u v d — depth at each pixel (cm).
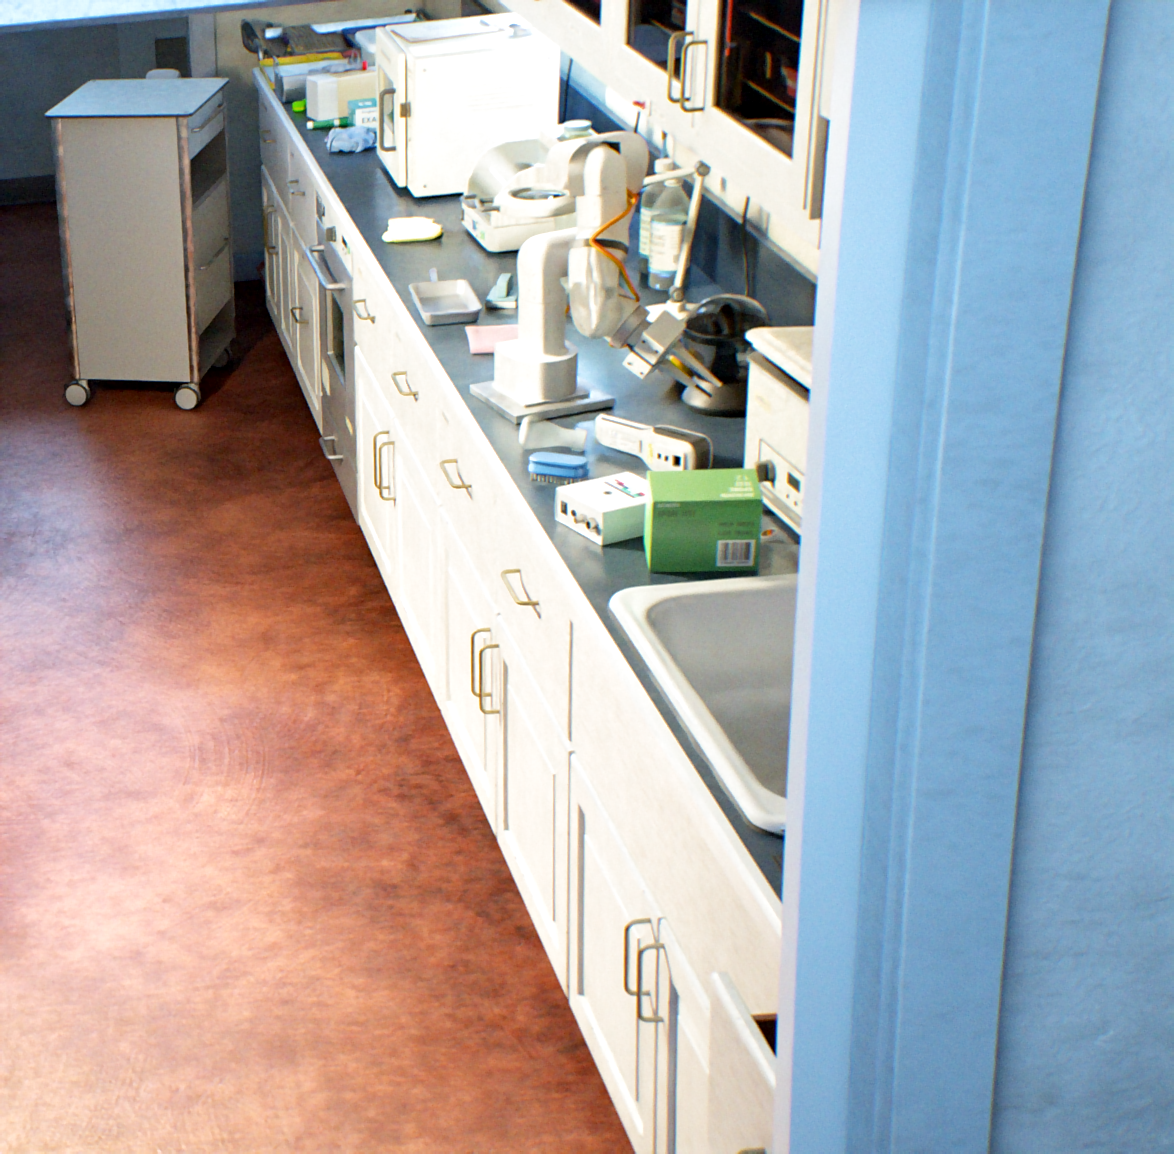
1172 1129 185.2
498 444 391.0
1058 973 179.2
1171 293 157.7
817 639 173.1
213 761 475.6
